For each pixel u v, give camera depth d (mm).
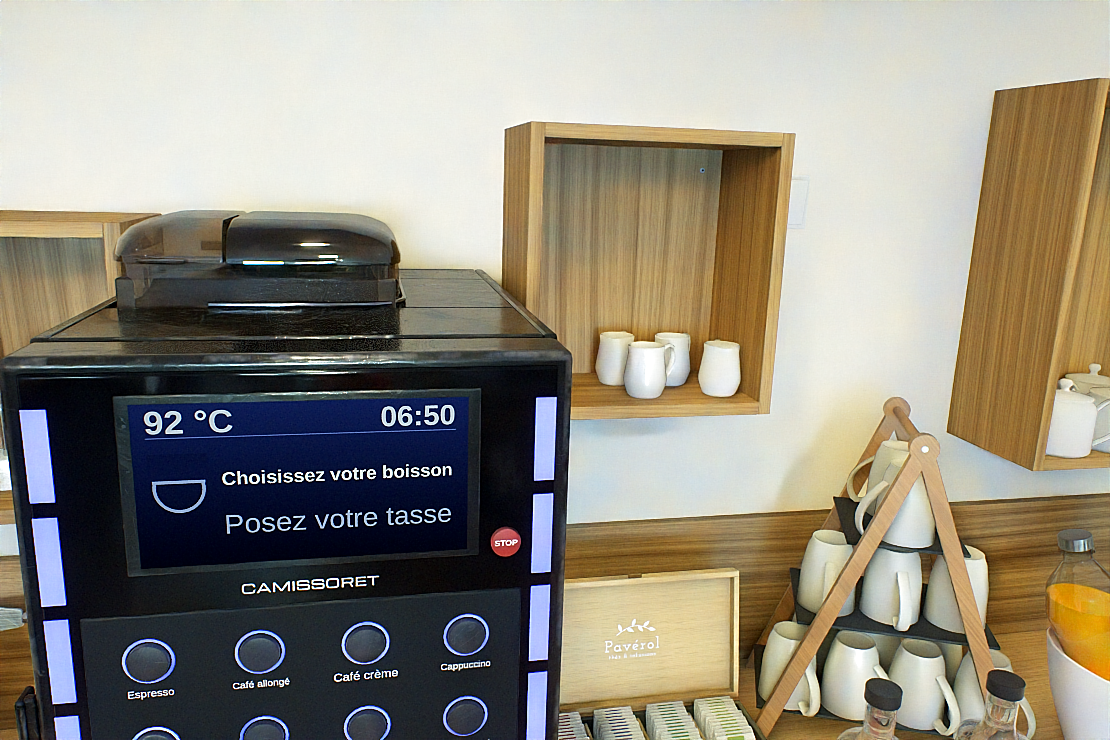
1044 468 1275
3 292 1095
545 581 692
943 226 1372
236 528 627
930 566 1497
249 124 1123
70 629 620
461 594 677
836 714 1232
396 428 635
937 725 1201
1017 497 1528
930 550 1148
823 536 1249
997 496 1518
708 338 1316
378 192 1177
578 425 1318
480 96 1176
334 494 636
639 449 1349
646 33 1204
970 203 1373
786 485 1421
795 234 1321
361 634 661
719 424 1369
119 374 588
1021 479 1520
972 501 1502
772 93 1262
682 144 1091
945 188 1358
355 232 1182
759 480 1408
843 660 1220
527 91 1188
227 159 1127
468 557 673
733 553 1406
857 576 1161
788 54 1254
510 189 1149
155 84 1089
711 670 1257
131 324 700
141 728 646
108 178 1102
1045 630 1586
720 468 1387
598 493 1351
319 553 644
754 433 1386
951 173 1354
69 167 1090
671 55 1218
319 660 664
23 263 1092
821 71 1271
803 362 1375
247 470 619
